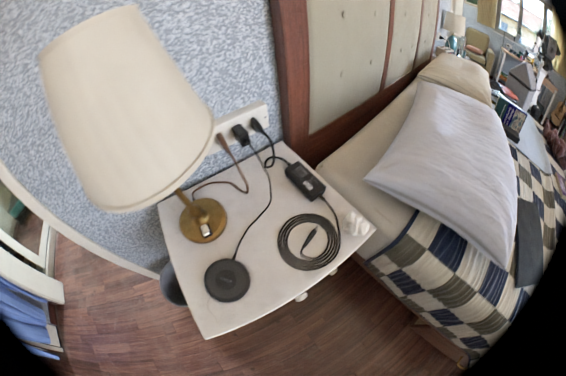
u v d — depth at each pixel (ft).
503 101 1.180
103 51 0.369
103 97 0.394
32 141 0.672
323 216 1.212
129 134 0.457
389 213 1.159
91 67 0.355
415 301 0.848
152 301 1.964
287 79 1.422
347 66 1.721
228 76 1.311
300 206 1.308
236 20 1.122
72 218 1.064
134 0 0.744
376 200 1.274
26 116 0.595
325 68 1.569
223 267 0.990
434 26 2.754
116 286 2.067
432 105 1.392
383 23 1.697
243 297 0.850
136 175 0.488
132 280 2.226
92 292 1.823
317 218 1.202
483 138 0.897
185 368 1.053
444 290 0.569
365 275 2.017
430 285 0.694
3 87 0.401
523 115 0.836
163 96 0.538
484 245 0.469
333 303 1.811
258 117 1.522
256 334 1.599
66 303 1.363
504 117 1.212
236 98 1.438
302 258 1.007
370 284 1.879
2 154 0.488
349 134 2.504
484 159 0.720
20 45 0.409
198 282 0.936
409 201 0.996
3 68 0.362
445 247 0.745
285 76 1.419
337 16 1.338
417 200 0.935
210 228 1.186
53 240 2.486
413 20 2.061
